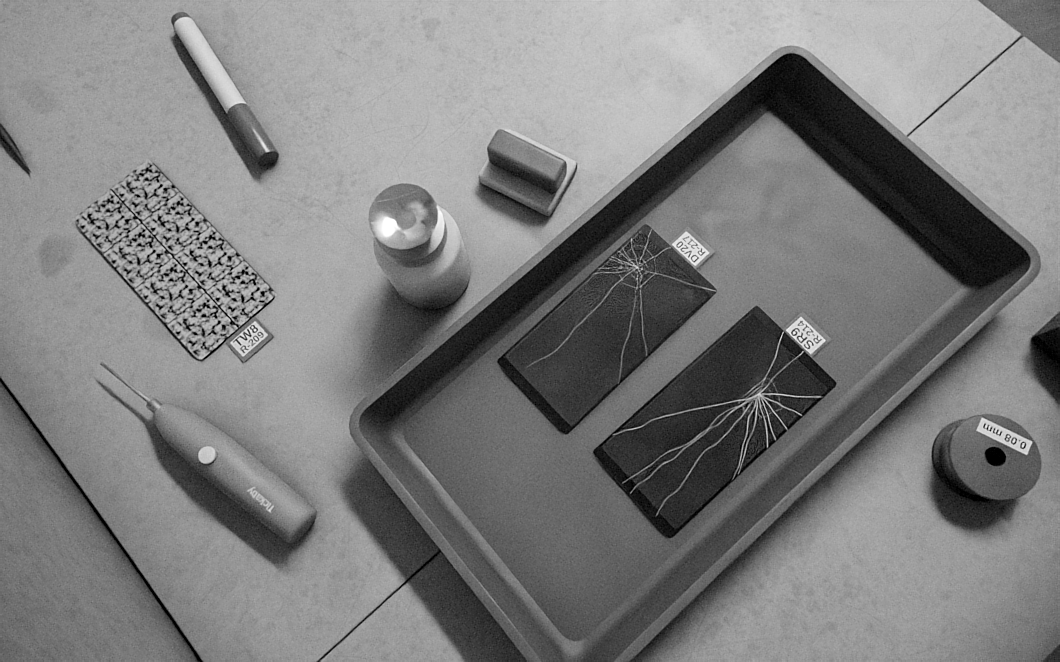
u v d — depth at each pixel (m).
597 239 0.550
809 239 0.551
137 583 0.509
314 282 0.561
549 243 0.519
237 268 0.563
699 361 0.529
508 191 0.561
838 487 0.511
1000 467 0.488
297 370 0.545
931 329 0.528
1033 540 0.500
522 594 0.498
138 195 0.580
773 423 0.517
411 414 0.531
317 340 0.550
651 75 0.591
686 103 0.584
